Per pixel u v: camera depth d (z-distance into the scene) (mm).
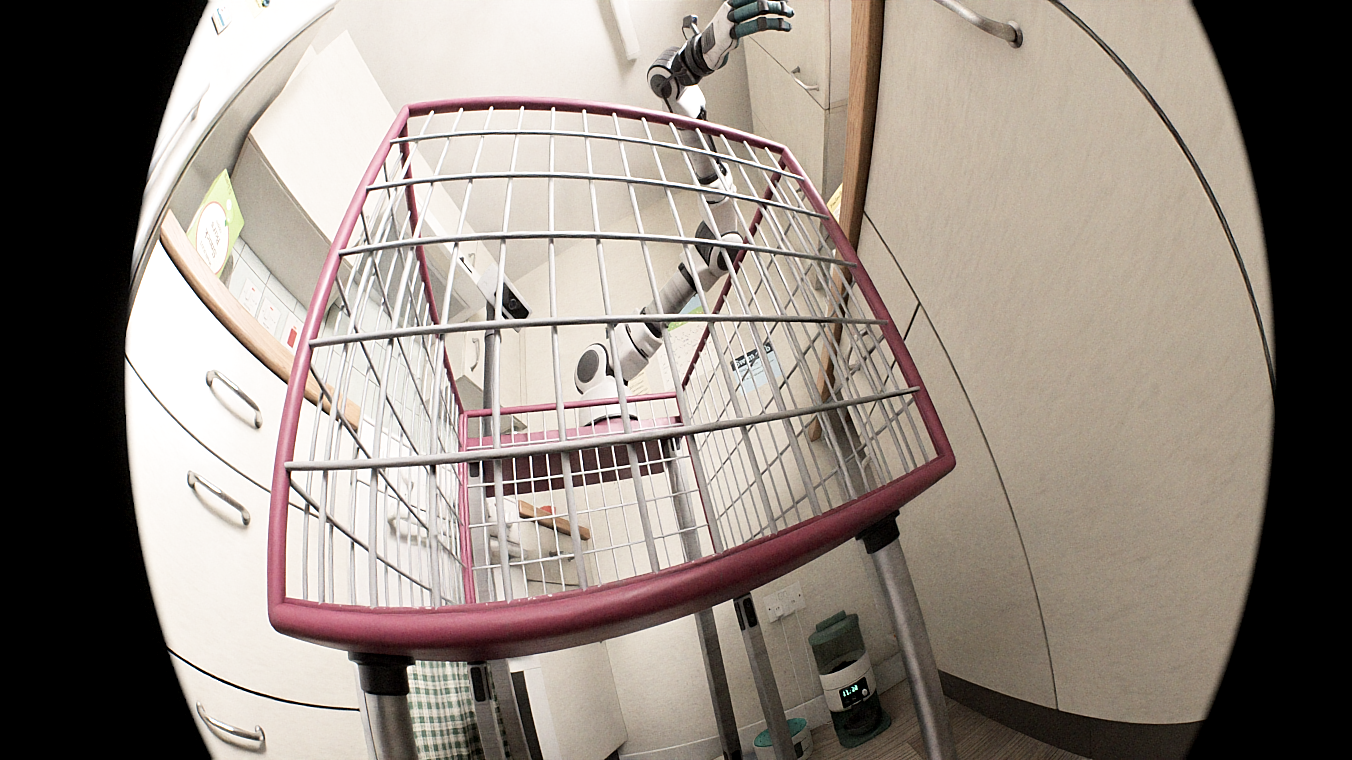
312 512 344
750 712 1094
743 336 1672
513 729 504
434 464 138
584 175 271
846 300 747
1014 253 259
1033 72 155
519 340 1884
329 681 252
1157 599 84
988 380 352
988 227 286
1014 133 206
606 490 1534
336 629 79
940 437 281
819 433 1381
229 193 170
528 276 2164
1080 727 184
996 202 262
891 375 300
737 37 429
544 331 1951
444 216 1348
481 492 590
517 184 1719
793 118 1230
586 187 1904
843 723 898
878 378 356
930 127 319
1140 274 110
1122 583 138
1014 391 306
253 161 311
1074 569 216
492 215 1782
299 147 481
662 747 1090
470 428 1573
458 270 1229
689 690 1167
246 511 185
